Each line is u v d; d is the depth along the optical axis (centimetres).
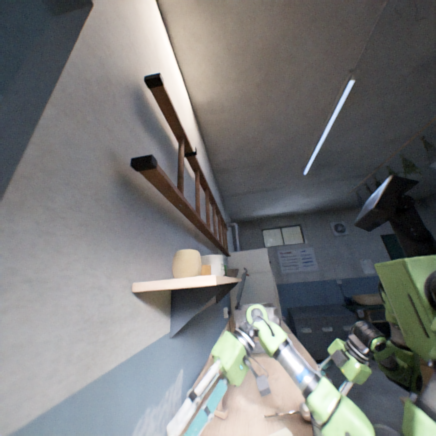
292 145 191.5
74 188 30.1
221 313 148.3
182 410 31.7
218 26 97.4
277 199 321.1
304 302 341.2
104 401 30.5
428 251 45.7
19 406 19.9
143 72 62.0
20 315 21.0
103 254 34.4
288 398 68.9
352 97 144.4
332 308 303.7
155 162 45.8
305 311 304.3
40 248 24.0
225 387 38.6
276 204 342.8
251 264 227.2
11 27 91.0
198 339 82.7
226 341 39.9
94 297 31.2
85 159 33.1
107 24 45.2
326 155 212.9
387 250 351.5
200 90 128.8
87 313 29.5
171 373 54.1
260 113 151.0
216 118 151.9
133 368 38.4
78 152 31.8
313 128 171.6
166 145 74.6
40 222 24.4
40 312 23.0
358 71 122.0
